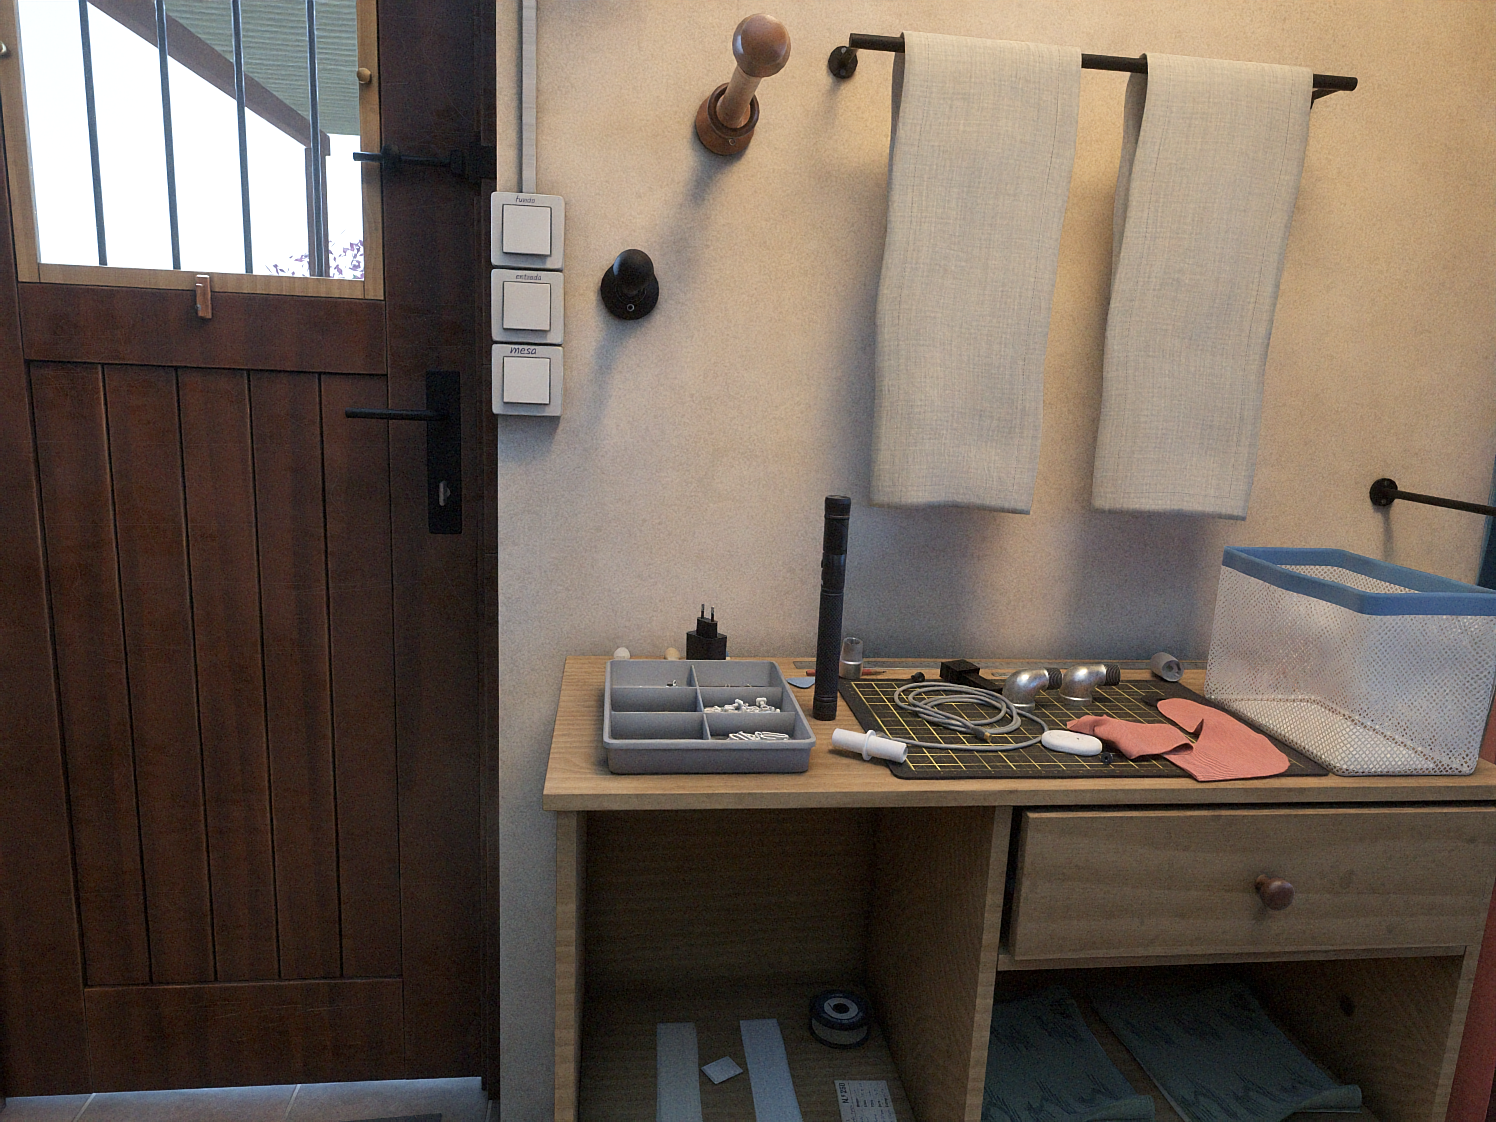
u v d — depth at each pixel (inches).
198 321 53.34
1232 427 50.30
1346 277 53.48
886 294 46.73
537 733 53.16
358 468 56.10
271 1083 62.62
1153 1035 51.19
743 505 52.03
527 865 54.58
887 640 54.48
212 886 59.91
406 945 61.81
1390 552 57.07
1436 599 38.90
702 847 54.16
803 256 49.88
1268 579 43.90
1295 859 39.14
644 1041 51.17
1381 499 56.12
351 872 60.78
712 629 47.70
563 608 51.98
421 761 59.59
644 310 48.95
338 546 56.82
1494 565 54.72
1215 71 46.58
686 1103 46.94
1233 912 39.29
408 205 53.41
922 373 47.44
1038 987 55.17
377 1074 63.36
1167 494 49.96
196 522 55.64
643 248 48.89
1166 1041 50.78
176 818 58.83
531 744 53.24
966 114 45.40
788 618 53.55
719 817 53.92
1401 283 53.92
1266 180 47.91
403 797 59.90
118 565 55.76
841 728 42.71
